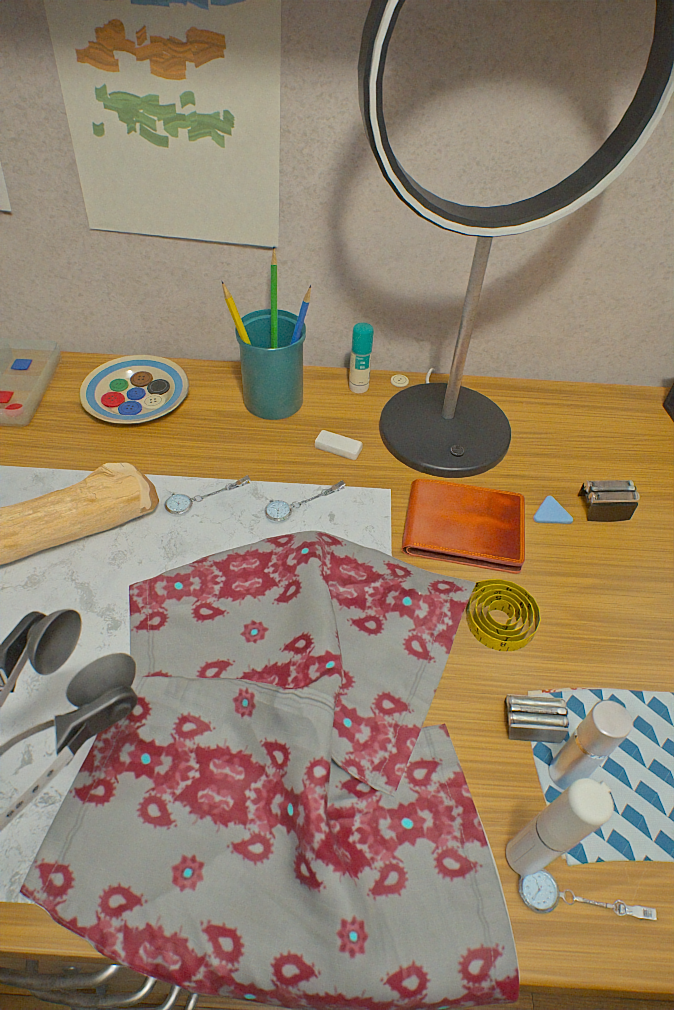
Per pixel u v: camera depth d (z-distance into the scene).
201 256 0.763
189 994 0.936
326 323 0.821
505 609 0.606
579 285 0.767
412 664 0.569
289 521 0.671
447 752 0.520
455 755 0.519
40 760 0.506
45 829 0.474
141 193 0.709
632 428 0.785
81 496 0.618
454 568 0.640
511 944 0.435
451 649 0.582
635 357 0.836
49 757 0.507
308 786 0.462
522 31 0.588
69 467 0.710
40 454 0.721
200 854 0.465
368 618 0.596
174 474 0.709
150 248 0.759
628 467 0.741
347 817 0.485
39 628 0.374
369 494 0.699
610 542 0.669
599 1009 1.023
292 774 0.480
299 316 0.682
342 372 0.835
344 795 0.495
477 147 0.662
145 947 0.428
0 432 0.742
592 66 0.605
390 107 0.639
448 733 0.530
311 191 0.702
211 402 0.788
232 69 0.620
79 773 0.498
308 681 0.535
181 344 0.855
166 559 0.634
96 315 0.828
